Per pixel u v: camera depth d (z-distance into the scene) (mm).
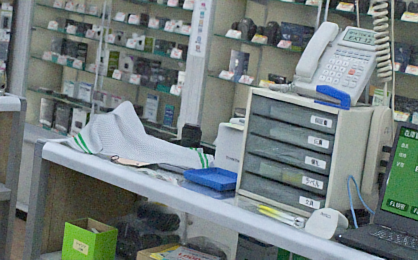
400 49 4041
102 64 5260
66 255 2627
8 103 3392
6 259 3523
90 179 2875
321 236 2060
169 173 2553
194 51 4621
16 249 4949
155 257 2389
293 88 2383
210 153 2864
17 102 3433
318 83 2345
